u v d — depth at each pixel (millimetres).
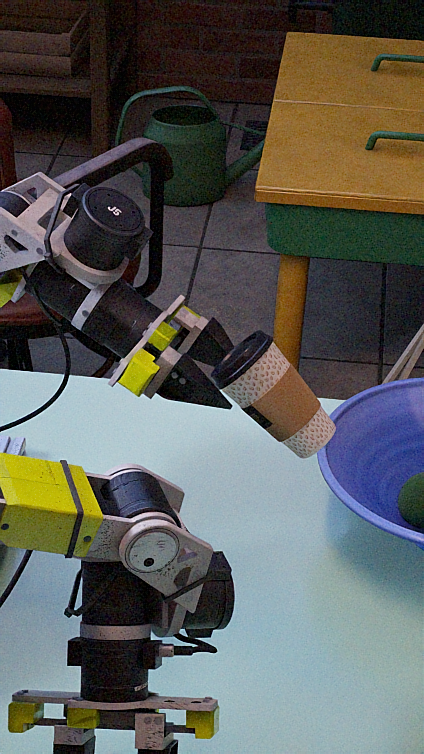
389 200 2733
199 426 1769
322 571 1558
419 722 1384
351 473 1572
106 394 1819
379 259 2828
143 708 1177
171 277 3523
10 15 4327
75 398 1811
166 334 1243
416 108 3072
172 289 3477
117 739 1357
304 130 2966
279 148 2893
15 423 1400
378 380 3185
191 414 1789
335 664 1445
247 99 4385
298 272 2898
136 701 1152
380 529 1618
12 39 3917
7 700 1394
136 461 1708
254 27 4258
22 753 1341
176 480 1681
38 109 4314
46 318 2526
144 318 1255
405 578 1552
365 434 1627
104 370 2764
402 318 3397
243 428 1768
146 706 1152
